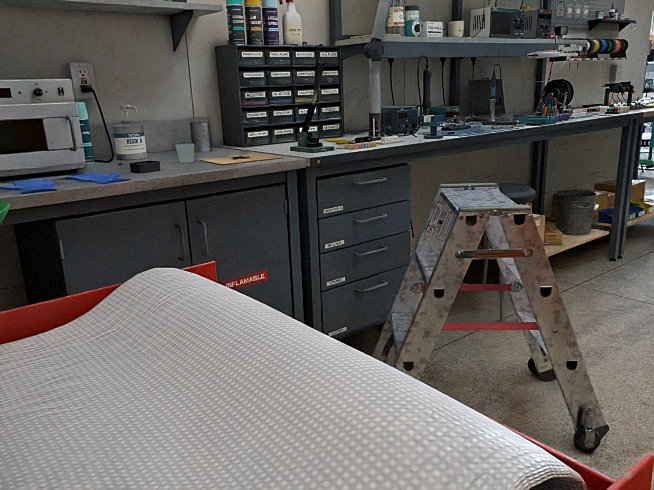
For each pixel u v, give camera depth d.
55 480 0.264
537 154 3.831
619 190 3.465
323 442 0.251
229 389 0.308
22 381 0.352
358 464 0.234
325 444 0.250
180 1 2.063
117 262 1.605
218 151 2.193
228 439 0.277
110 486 0.258
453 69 3.196
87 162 1.950
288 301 2.016
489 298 3.060
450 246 1.683
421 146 2.229
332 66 2.542
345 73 2.761
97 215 1.547
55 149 1.666
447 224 2.065
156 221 1.653
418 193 3.253
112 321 0.419
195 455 0.272
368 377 0.282
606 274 3.360
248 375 0.310
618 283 3.211
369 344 2.574
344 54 2.631
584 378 1.776
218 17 2.306
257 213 1.864
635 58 4.522
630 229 4.296
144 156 2.048
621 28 4.222
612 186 4.193
